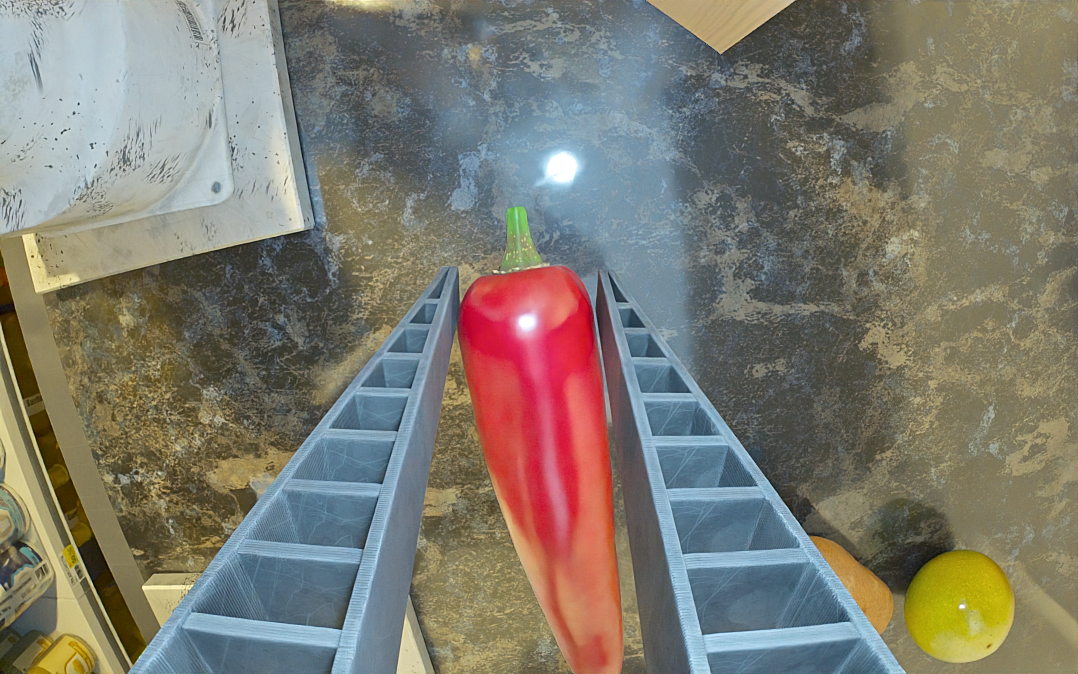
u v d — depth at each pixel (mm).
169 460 328
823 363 309
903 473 326
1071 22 255
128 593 360
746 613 76
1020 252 291
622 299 138
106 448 327
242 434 322
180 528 340
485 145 282
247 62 255
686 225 291
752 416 317
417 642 343
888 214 288
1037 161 277
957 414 317
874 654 58
